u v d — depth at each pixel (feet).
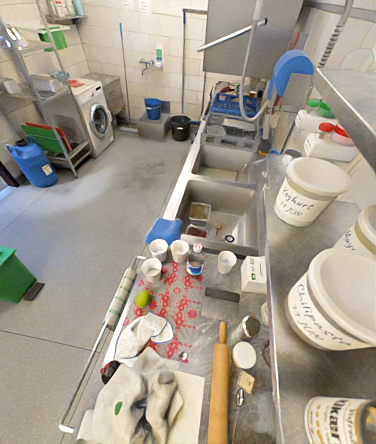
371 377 1.054
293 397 0.976
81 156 9.254
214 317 2.612
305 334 1.082
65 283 5.750
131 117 12.511
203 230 4.451
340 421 0.745
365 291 0.900
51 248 6.469
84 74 10.719
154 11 8.858
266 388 2.179
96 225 7.207
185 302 2.719
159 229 3.553
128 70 10.652
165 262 3.099
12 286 4.944
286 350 1.101
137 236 7.008
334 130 2.044
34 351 4.677
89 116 8.885
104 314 5.277
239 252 3.394
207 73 10.093
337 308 0.836
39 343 4.780
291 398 0.973
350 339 0.871
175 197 4.188
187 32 9.130
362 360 1.099
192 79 10.401
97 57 10.505
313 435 0.865
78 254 6.390
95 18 9.417
